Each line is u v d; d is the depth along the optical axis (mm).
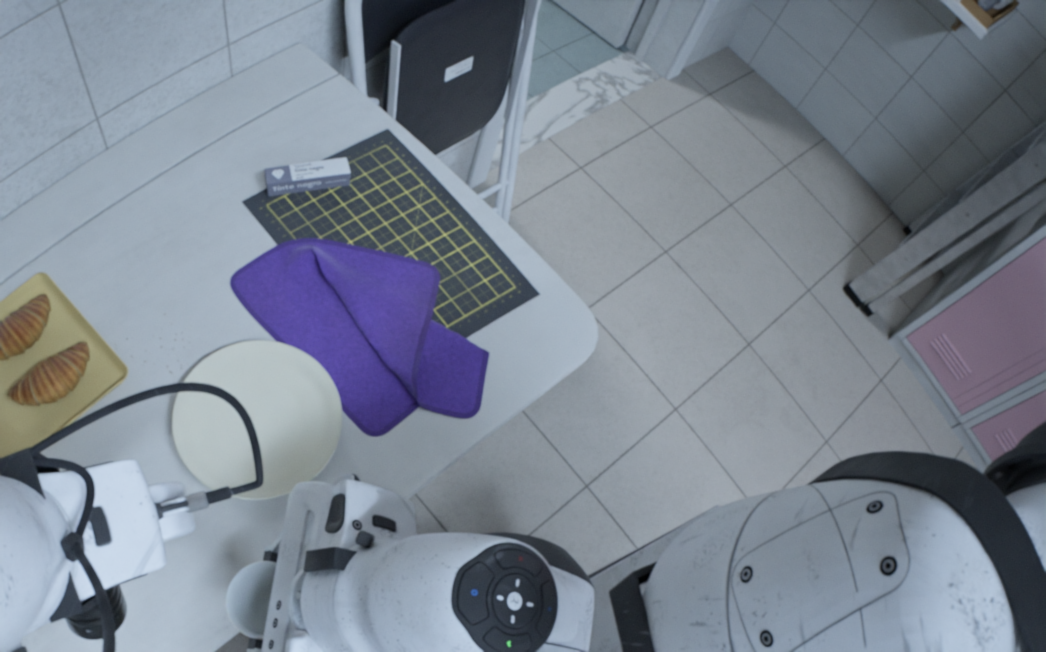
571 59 1814
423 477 842
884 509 243
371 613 507
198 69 882
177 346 863
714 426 1640
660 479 1617
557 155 1752
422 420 853
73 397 850
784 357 1674
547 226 1714
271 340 865
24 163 836
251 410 845
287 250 880
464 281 878
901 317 1709
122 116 876
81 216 891
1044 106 1110
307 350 862
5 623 310
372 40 978
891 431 1652
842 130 1730
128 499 424
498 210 1560
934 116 1426
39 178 877
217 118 918
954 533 217
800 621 266
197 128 915
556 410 1637
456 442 849
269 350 846
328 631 560
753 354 1673
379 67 1109
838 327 1695
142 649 810
